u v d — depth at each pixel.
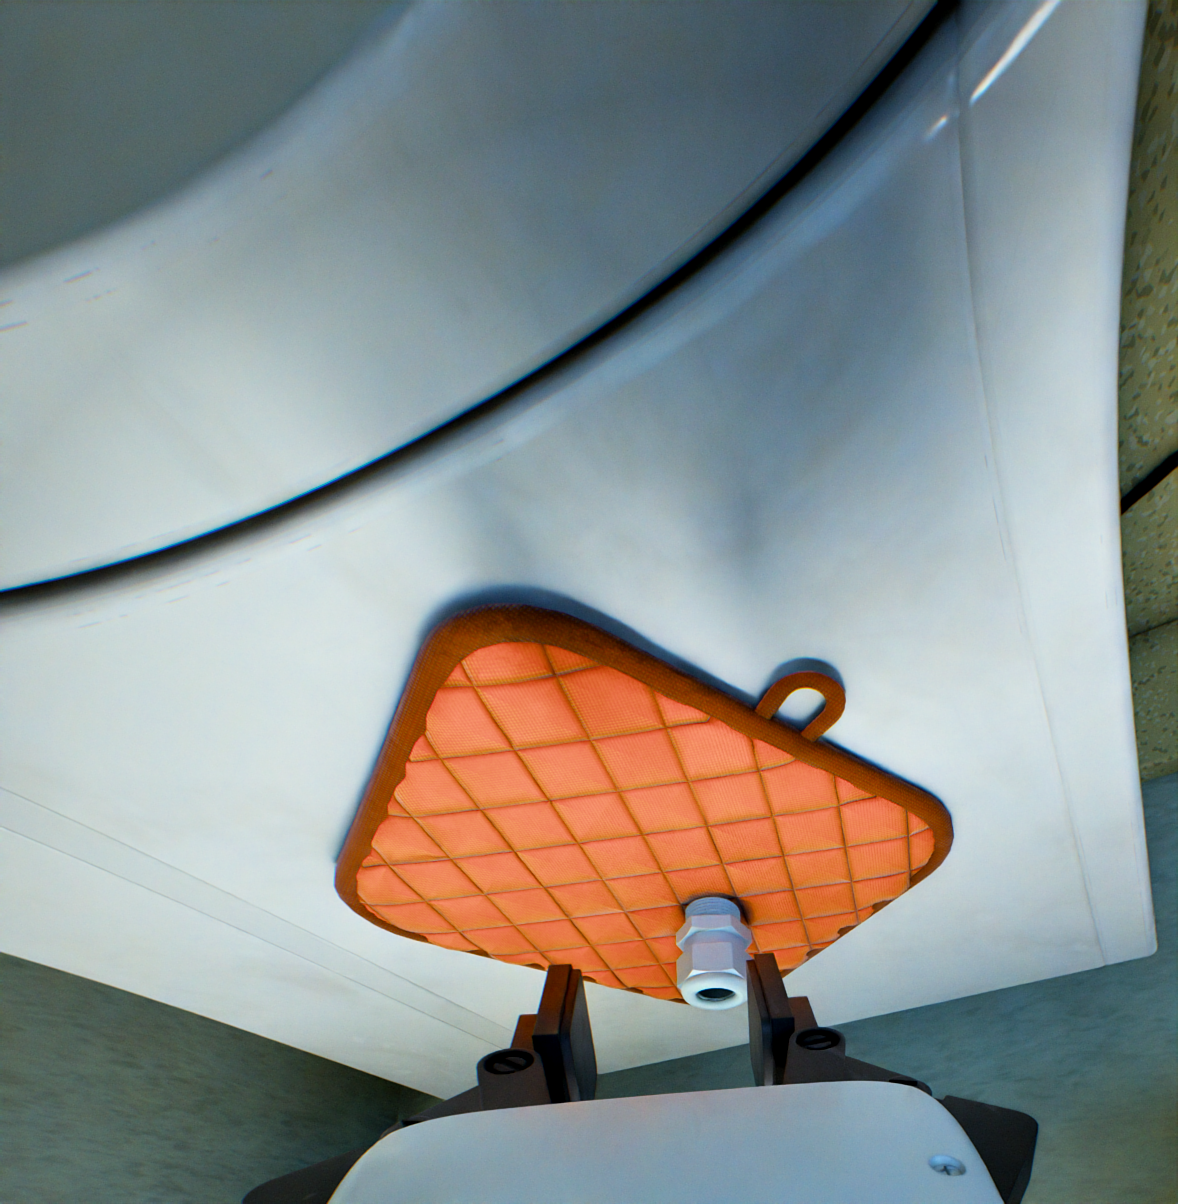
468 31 0.164
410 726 0.259
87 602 0.245
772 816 0.302
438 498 0.212
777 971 0.205
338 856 0.334
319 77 0.172
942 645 0.251
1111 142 0.173
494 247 0.179
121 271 0.191
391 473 0.211
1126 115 0.172
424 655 0.239
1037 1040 0.556
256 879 0.348
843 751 0.288
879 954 0.420
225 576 0.233
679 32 0.163
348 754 0.285
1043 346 0.190
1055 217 0.177
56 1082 0.564
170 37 0.187
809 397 0.194
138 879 0.349
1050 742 0.290
